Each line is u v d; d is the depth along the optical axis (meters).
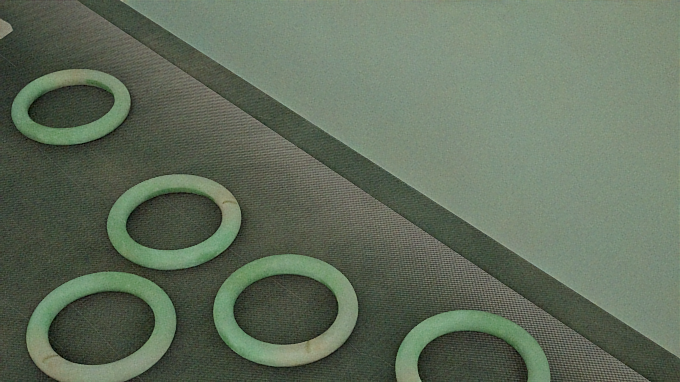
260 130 0.723
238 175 0.689
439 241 0.642
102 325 0.596
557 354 0.577
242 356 0.571
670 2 0.581
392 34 0.783
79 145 0.714
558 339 0.584
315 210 0.664
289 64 0.919
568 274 0.776
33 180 0.689
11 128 0.729
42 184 0.686
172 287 0.617
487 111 0.752
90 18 0.829
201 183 0.668
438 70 0.768
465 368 0.571
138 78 0.769
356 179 0.683
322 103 0.911
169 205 0.669
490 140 0.767
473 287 0.614
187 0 1.001
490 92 0.738
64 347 0.584
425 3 0.733
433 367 0.572
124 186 0.683
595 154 0.694
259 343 0.568
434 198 0.852
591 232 0.737
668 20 0.589
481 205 0.812
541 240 0.780
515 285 0.613
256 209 0.665
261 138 0.717
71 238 0.649
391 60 0.803
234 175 0.689
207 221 0.658
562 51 0.662
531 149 0.739
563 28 0.650
